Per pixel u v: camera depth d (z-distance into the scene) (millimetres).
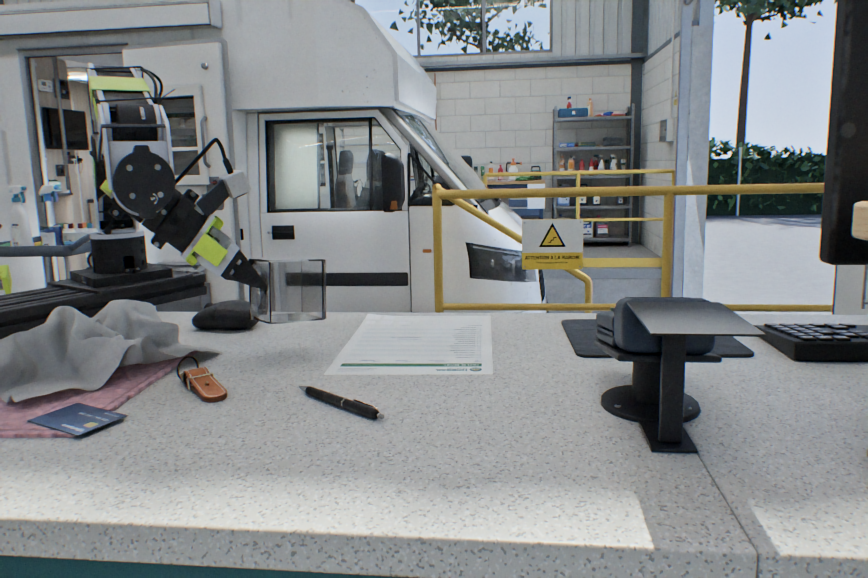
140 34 4102
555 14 9122
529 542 429
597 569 426
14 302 1053
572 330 940
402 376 768
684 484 499
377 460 552
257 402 695
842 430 589
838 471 513
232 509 479
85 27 4022
